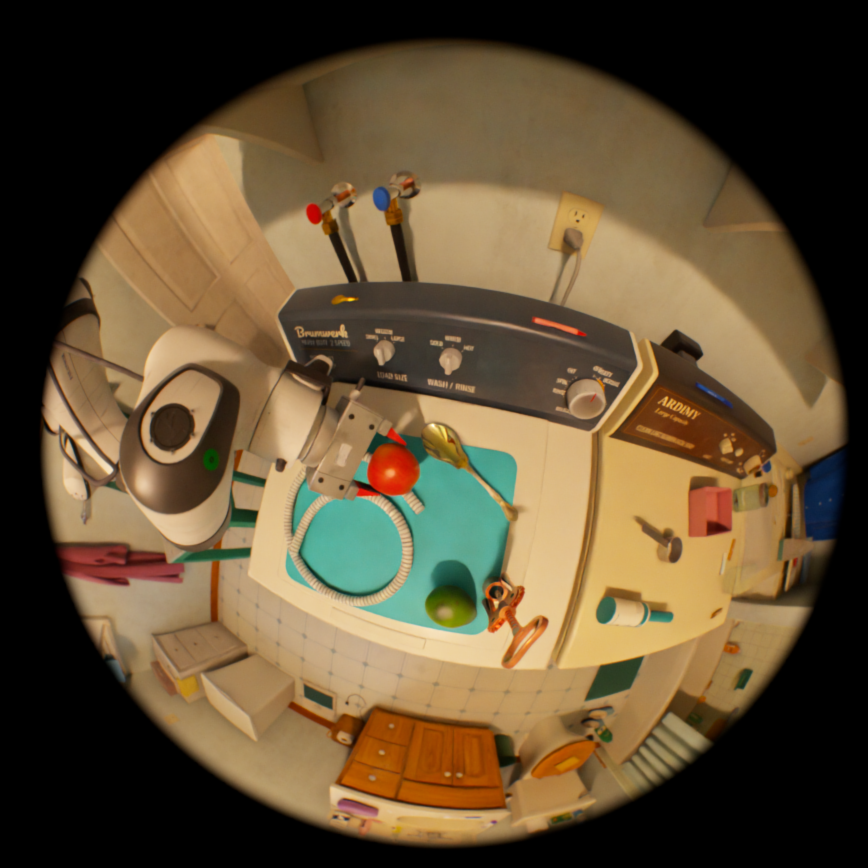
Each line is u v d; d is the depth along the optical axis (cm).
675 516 34.7
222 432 10.5
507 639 30.9
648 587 30.8
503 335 30.5
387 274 41.6
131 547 38.8
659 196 10.2
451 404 42.3
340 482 22.8
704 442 31.4
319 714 76.7
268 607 106.9
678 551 30.0
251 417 14.5
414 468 26.7
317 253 35.8
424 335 33.5
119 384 33.5
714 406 24.5
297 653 96.5
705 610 24.6
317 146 11.8
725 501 30.3
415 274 40.8
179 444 7.4
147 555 48.7
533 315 29.5
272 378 15.9
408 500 35.4
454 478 37.8
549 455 40.9
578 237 22.4
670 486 37.0
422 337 33.9
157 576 49.3
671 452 37.8
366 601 30.4
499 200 22.5
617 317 36.1
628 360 27.1
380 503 35.4
